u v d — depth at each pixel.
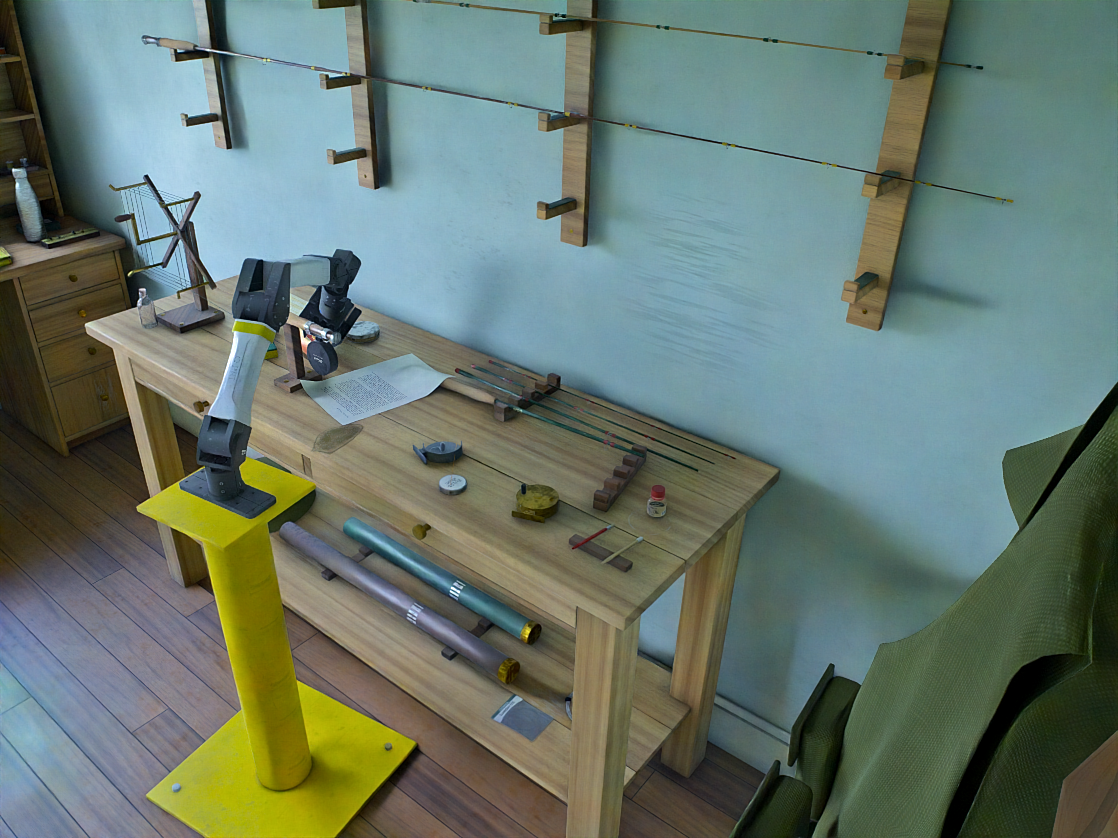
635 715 1.965
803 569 1.825
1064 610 0.339
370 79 1.937
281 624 1.831
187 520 1.601
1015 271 1.343
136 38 2.619
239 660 1.816
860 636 1.799
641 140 1.670
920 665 0.463
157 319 2.251
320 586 2.311
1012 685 0.432
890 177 1.326
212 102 2.430
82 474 3.148
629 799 2.048
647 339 1.848
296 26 2.150
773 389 1.702
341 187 2.282
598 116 1.708
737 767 2.133
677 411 1.872
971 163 1.323
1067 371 1.351
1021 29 1.212
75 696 2.261
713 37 1.500
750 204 1.580
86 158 3.121
